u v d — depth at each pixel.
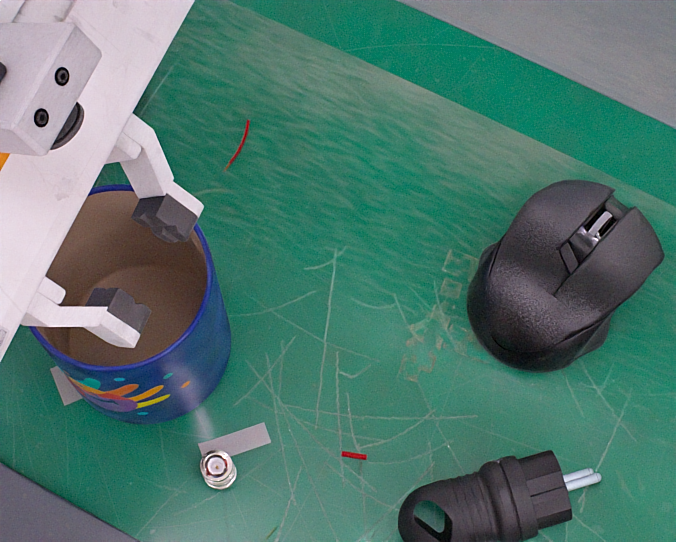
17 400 0.608
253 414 0.606
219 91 0.662
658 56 0.671
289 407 0.607
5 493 0.580
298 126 0.656
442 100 0.661
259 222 0.638
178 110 0.659
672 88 0.665
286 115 0.658
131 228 0.578
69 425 0.604
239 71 0.666
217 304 0.546
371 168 0.648
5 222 0.408
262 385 0.611
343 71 0.666
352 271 0.630
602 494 0.593
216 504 0.592
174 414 0.596
